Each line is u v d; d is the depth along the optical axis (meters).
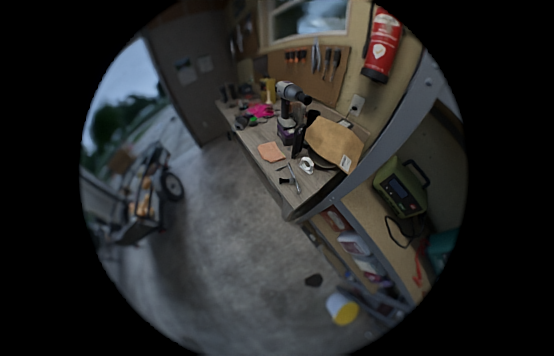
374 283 0.256
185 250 0.829
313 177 0.379
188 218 1.090
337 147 0.402
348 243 0.411
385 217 0.229
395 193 0.211
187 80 0.931
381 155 0.127
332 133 0.418
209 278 0.675
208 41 0.642
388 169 0.225
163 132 3.169
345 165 0.369
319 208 0.446
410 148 0.224
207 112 1.567
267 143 0.482
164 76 0.638
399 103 0.190
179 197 1.119
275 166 0.416
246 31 0.487
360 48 0.173
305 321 0.381
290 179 0.353
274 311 0.490
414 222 0.178
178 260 0.728
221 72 1.168
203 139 1.902
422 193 0.129
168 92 0.822
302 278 0.709
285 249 0.913
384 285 0.185
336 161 0.371
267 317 0.442
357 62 0.235
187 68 0.792
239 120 0.559
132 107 13.563
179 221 1.049
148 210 0.578
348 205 0.285
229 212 1.168
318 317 0.391
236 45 0.769
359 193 0.304
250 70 0.978
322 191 1.119
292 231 1.024
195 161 1.716
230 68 1.193
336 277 0.654
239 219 1.119
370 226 0.231
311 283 0.661
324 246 0.801
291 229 1.038
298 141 0.387
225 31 0.626
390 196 0.233
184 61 0.681
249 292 0.627
